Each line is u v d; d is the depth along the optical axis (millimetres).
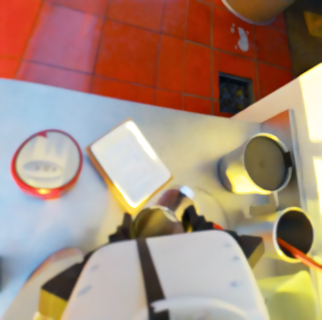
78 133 414
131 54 1416
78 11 1281
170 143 524
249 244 201
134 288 119
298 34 2437
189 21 1755
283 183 533
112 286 121
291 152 589
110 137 411
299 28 2481
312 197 541
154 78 1458
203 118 593
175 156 520
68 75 1147
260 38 2116
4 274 305
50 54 1118
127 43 1421
